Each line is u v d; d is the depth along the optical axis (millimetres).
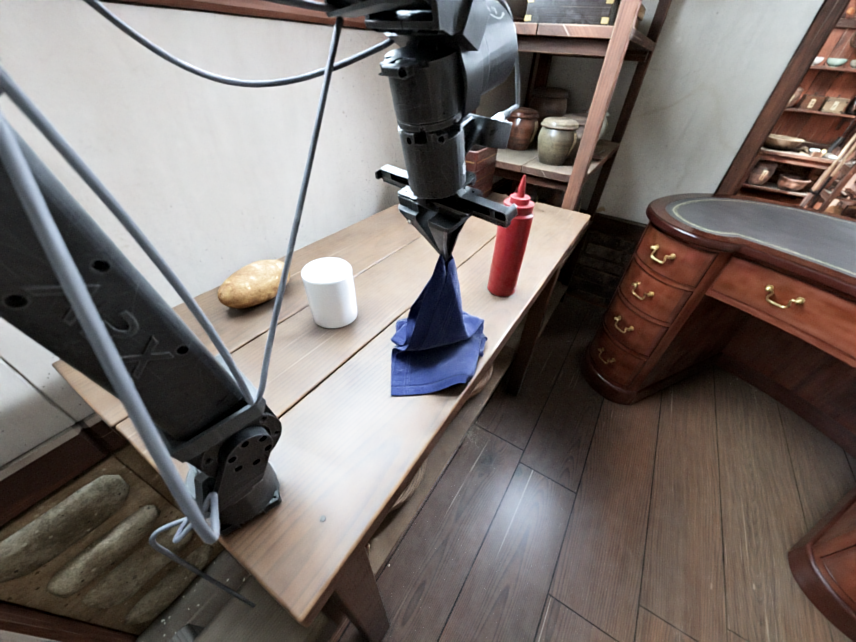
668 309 1123
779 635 867
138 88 457
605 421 1365
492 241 795
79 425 550
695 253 996
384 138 902
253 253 701
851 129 3574
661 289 1110
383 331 524
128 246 515
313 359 469
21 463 493
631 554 998
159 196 525
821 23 1064
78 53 400
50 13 372
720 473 1214
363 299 586
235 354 468
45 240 92
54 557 571
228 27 518
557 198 1421
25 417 485
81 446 549
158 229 541
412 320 480
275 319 235
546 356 1644
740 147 1332
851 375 1255
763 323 1441
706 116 1335
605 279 1899
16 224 122
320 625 478
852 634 857
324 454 362
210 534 145
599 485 1157
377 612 637
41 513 536
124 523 658
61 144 113
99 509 603
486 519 1053
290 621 475
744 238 958
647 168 1530
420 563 953
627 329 1241
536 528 1041
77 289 95
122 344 165
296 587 272
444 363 450
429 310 417
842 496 1168
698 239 954
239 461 245
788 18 1101
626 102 1359
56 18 376
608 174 1533
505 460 1211
